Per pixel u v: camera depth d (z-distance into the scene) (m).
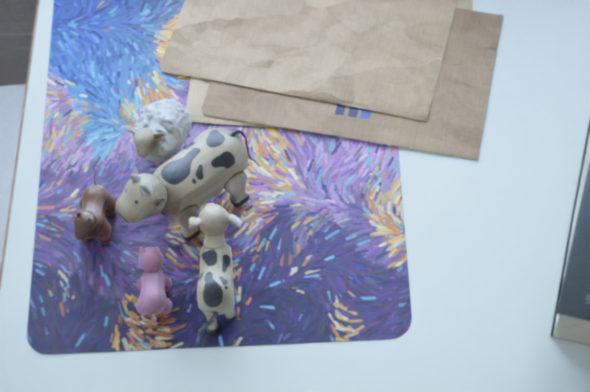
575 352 1.085
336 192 1.172
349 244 1.145
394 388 1.077
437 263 1.133
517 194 1.163
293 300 1.121
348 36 1.254
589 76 1.223
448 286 1.121
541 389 1.071
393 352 1.093
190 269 1.141
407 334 1.101
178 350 1.104
